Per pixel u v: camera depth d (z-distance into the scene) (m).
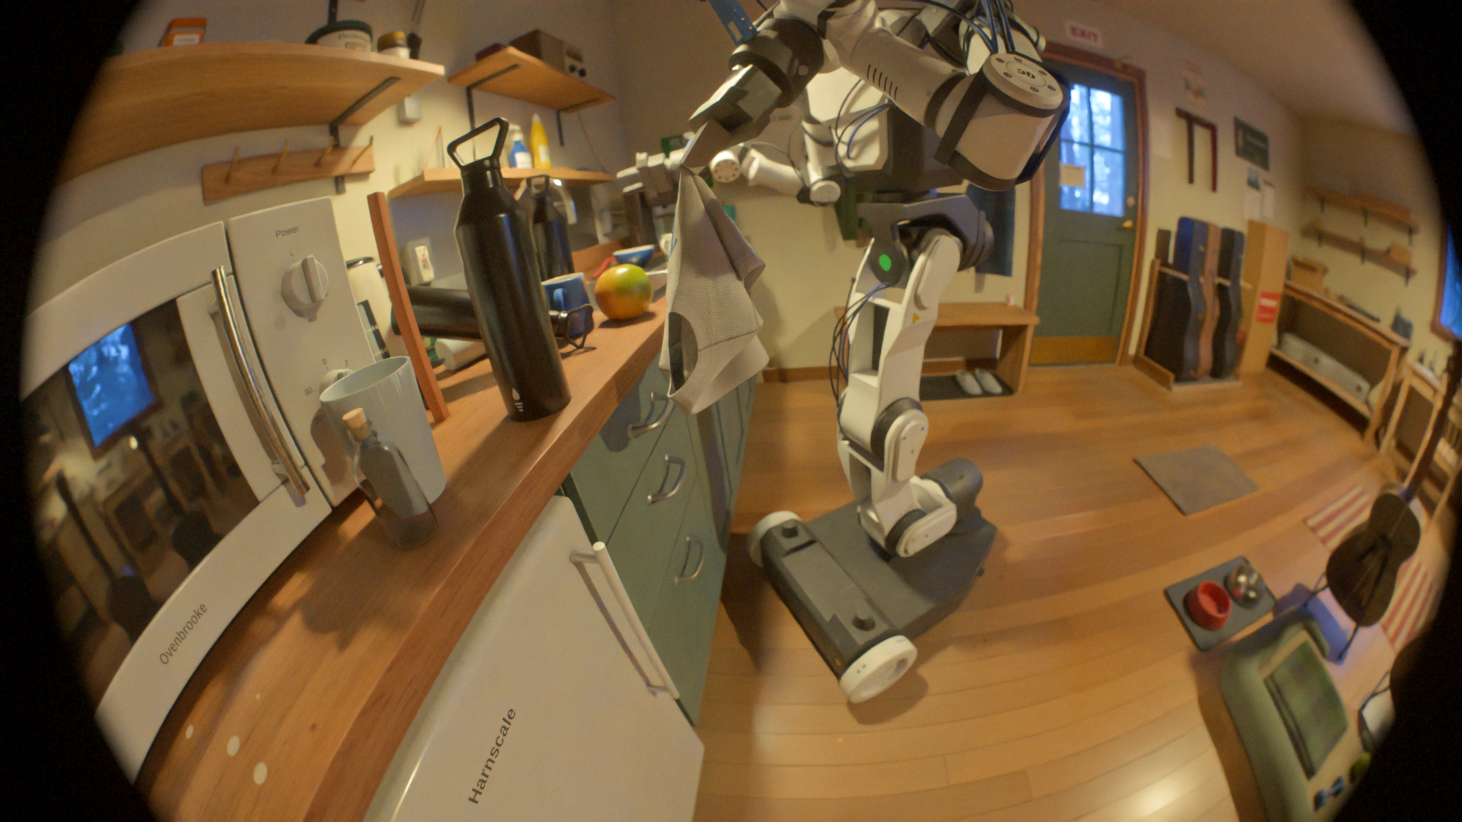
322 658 0.129
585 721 0.338
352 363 0.266
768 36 0.331
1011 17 0.301
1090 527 1.154
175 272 0.089
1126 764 0.453
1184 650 0.620
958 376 2.277
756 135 0.359
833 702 0.847
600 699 0.377
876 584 0.981
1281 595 0.524
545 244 0.650
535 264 0.352
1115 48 1.296
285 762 0.065
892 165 0.569
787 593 1.061
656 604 0.622
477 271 0.311
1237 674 0.401
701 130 0.370
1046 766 0.548
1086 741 0.557
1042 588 1.003
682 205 0.394
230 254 0.137
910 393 0.796
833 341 0.815
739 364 0.461
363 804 0.082
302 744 0.079
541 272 0.674
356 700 0.114
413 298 0.437
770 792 0.656
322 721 0.096
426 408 0.450
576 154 1.470
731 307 0.411
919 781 0.620
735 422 1.585
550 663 0.308
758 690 0.904
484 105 0.893
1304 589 0.462
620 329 0.649
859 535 1.148
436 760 0.154
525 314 0.345
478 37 0.784
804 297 2.324
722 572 1.141
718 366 0.429
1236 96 1.070
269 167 0.325
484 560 0.235
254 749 0.059
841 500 1.539
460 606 0.204
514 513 0.275
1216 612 0.645
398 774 0.128
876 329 0.805
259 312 0.169
